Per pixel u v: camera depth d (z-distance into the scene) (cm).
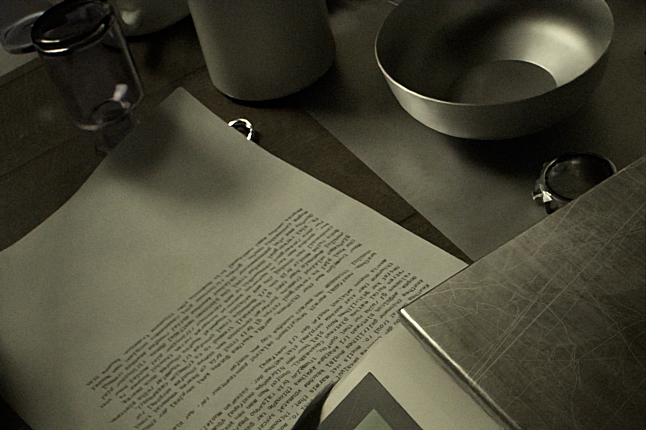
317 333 53.1
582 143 61.1
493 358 42.1
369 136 63.3
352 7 73.0
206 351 52.9
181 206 60.5
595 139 61.2
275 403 50.5
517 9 66.6
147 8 71.1
